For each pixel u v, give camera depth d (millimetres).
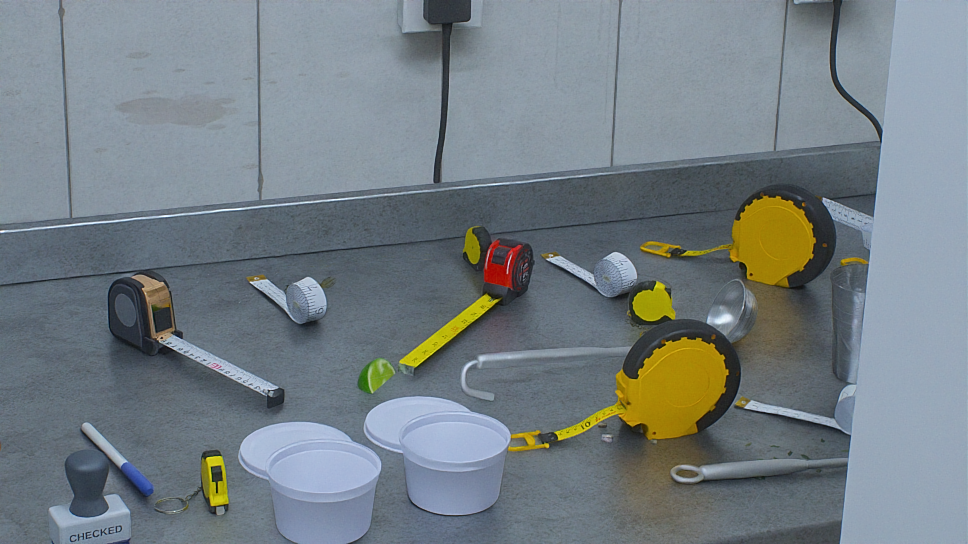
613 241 2468
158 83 2313
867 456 1648
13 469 1957
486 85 2434
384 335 2229
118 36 2280
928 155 1517
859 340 2134
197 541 1853
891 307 1589
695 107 2528
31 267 2317
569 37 2444
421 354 2180
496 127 2457
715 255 2440
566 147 2495
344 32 2357
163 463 1974
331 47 2359
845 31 2553
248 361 2167
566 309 2299
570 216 2499
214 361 2140
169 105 2326
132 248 2345
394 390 2118
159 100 2321
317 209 2396
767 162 2554
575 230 2494
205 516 1891
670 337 2005
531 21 2422
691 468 1978
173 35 2299
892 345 1594
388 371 2143
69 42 2266
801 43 2540
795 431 2064
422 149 2439
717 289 2356
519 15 2415
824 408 2109
